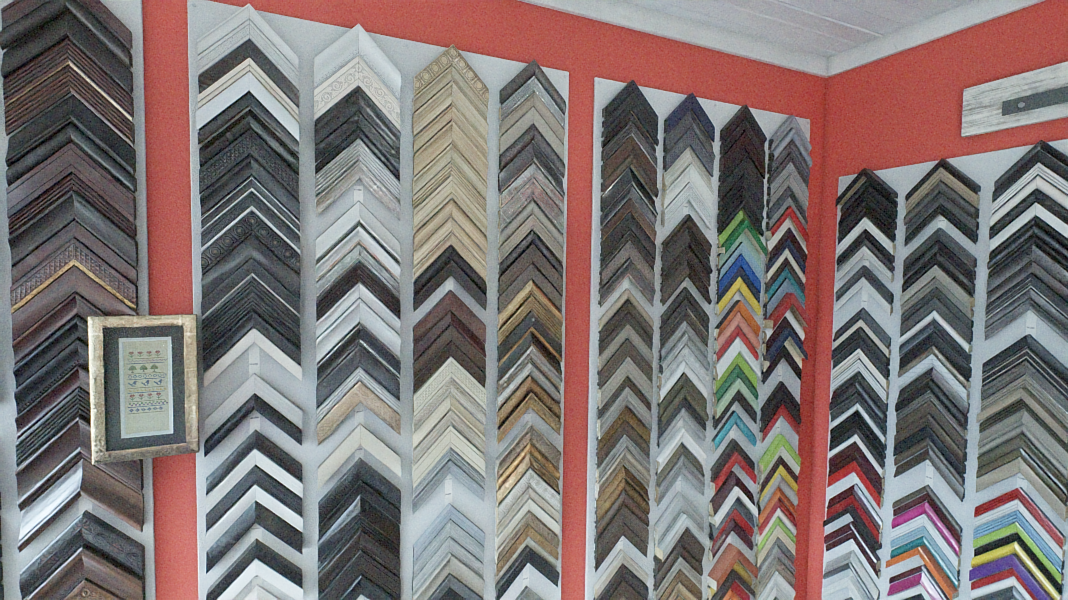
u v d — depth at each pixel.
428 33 1.506
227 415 1.313
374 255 1.445
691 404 1.971
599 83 1.738
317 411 1.400
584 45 1.723
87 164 1.167
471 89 1.533
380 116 1.427
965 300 1.736
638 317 1.833
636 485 1.860
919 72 1.895
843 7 1.785
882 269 1.988
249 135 1.300
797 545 2.289
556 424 1.713
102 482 1.212
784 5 1.769
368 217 1.434
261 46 1.304
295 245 1.357
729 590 2.088
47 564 1.167
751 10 1.810
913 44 1.896
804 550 2.310
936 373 1.831
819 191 2.239
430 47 1.499
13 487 1.158
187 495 1.309
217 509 1.311
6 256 1.135
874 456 2.023
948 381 1.793
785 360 2.183
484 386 1.601
